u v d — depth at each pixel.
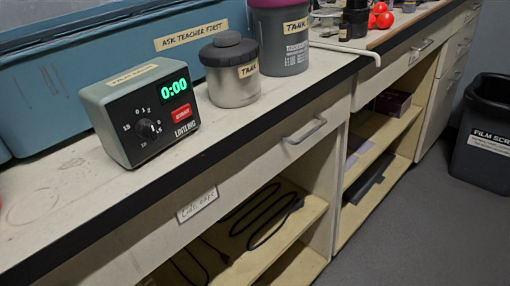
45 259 0.291
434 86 1.222
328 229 0.977
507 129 1.180
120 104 0.326
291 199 0.931
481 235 1.188
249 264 0.770
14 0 0.634
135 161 0.364
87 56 0.413
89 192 0.349
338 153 0.796
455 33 1.136
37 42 0.535
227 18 0.557
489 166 1.310
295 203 0.887
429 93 1.241
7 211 0.338
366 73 0.696
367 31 0.692
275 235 0.835
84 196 0.344
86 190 0.353
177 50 0.509
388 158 1.466
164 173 0.362
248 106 0.478
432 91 1.237
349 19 0.670
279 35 0.511
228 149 0.424
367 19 0.668
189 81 0.391
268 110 0.459
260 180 0.546
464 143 1.346
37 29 0.601
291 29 0.505
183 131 0.409
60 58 0.390
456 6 0.952
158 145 0.384
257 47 0.451
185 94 0.392
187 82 0.388
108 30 0.420
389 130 1.179
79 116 0.434
